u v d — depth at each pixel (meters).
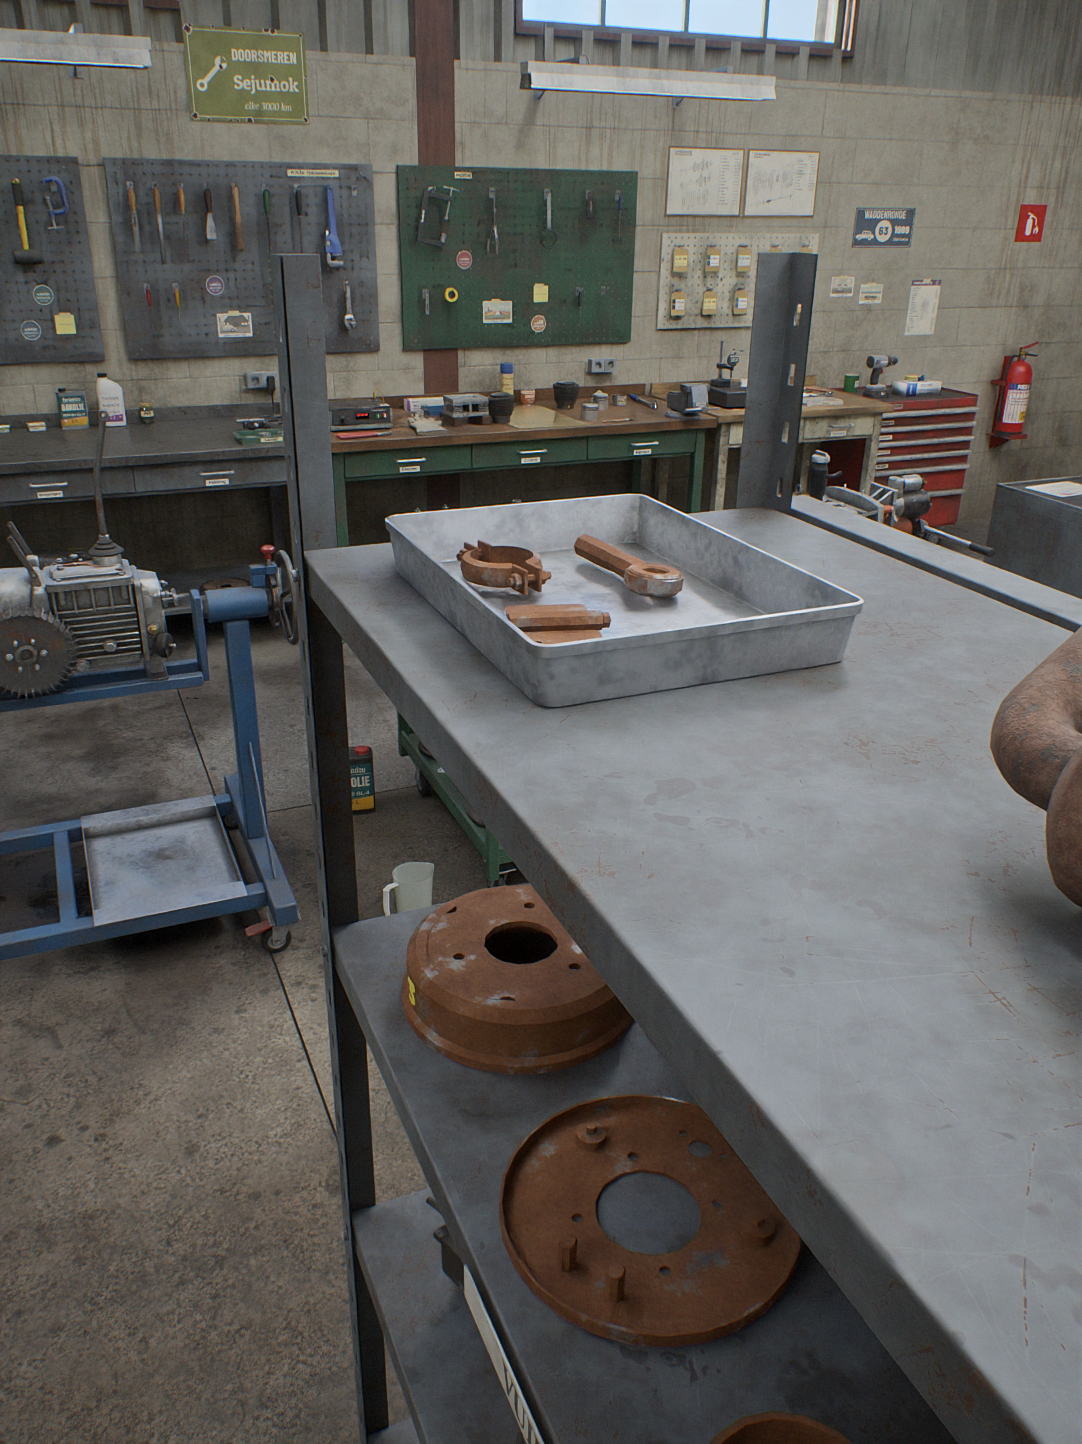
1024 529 4.255
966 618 0.790
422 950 0.949
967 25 6.044
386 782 3.958
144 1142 2.442
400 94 5.103
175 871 3.189
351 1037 1.130
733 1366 0.670
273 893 3.016
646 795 0.549
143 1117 2.508
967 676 0.693
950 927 0.452
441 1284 1.135
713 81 5.160
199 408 5.237
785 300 1.005
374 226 5.254
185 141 4.847
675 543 0.893
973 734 0.617
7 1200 2.297
